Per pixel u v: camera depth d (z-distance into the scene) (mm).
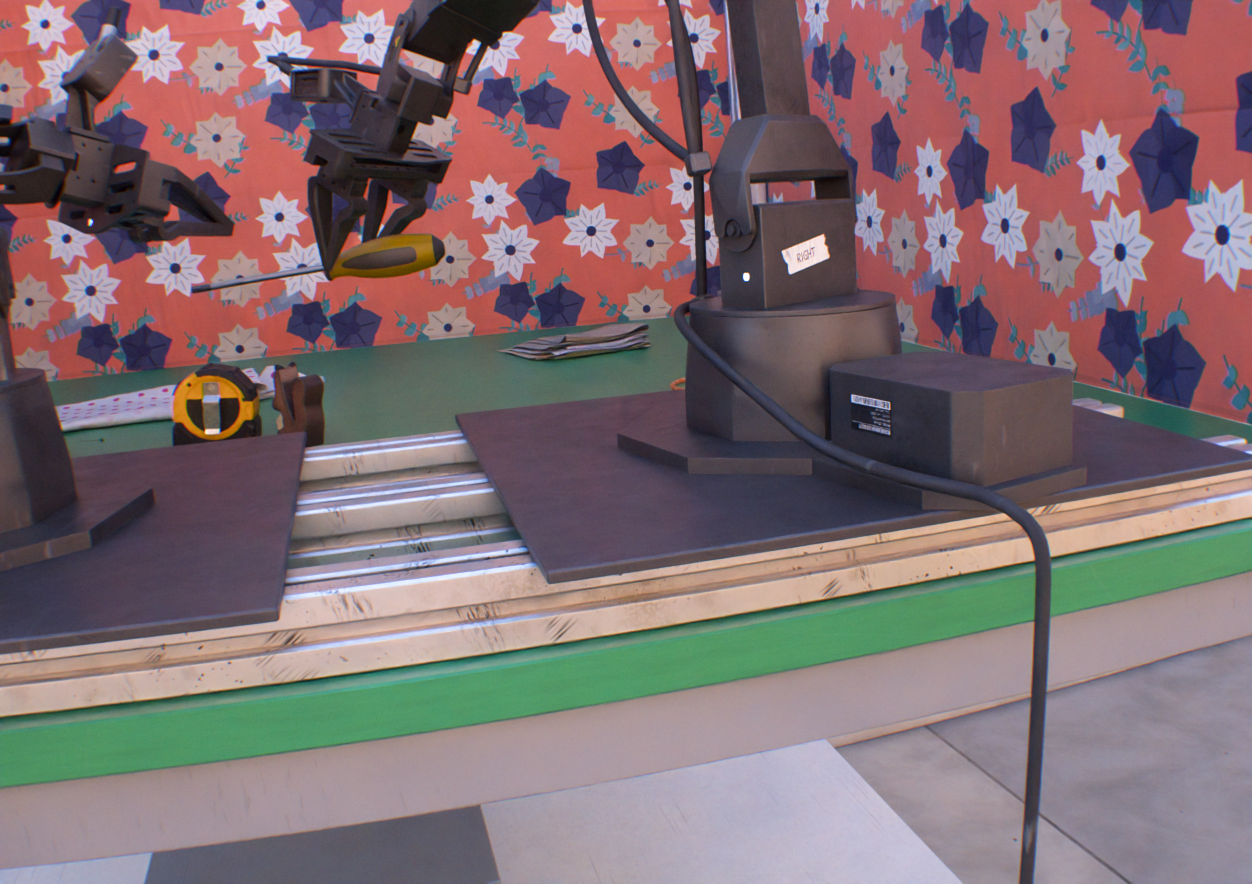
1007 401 499
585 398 1105
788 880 1365
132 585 461
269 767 466
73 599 446
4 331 552
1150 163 885
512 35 1637
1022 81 1046
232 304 1602
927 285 1288
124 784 450
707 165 620
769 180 637
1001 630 552
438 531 619
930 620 528
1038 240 1060
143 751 440
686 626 506
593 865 1429
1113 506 569
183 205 821
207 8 1515
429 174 953
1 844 440
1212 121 806
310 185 890
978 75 1120
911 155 1283
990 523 541
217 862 1248
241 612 424
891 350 628
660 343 1476
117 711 441
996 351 1160
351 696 459
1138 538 569
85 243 1530
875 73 1340
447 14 826
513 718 482
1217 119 801
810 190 1579
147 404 1227
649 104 1711
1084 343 1009
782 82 633
